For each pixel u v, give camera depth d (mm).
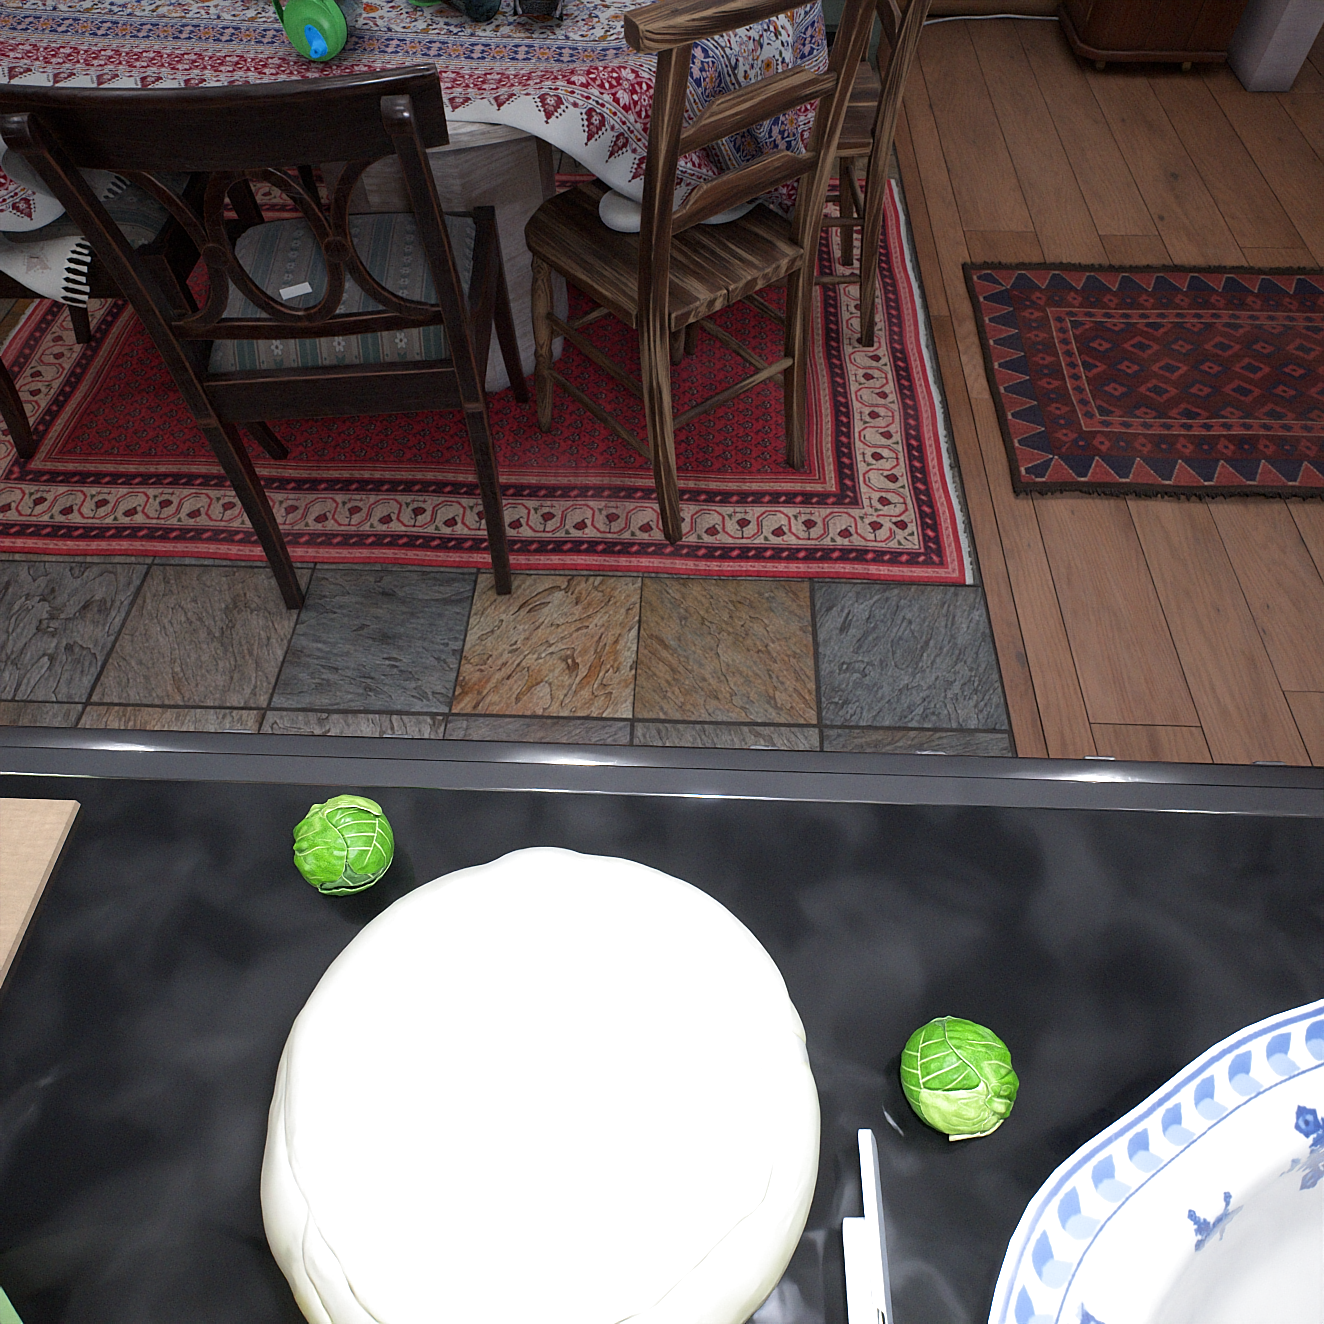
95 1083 351
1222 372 2009
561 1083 228
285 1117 253
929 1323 307
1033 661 1588
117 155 1051
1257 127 2621
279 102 999
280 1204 246
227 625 1649
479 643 1622
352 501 1811
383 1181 225
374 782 422
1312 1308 274
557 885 274
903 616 1647
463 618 1653
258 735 439
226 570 1722
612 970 248
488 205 1688
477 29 1288
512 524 1772
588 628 1637
